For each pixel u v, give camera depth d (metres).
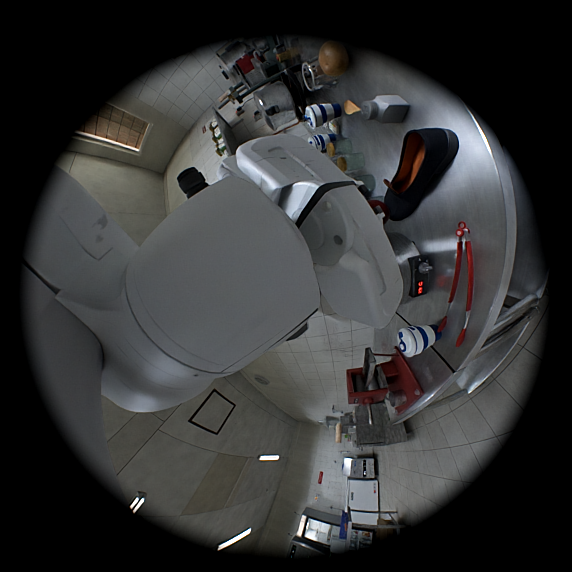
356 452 1.067
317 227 0.053
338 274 0.059
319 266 0.084
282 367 1.195
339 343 0.814
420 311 0.206
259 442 1.218
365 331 0.702
